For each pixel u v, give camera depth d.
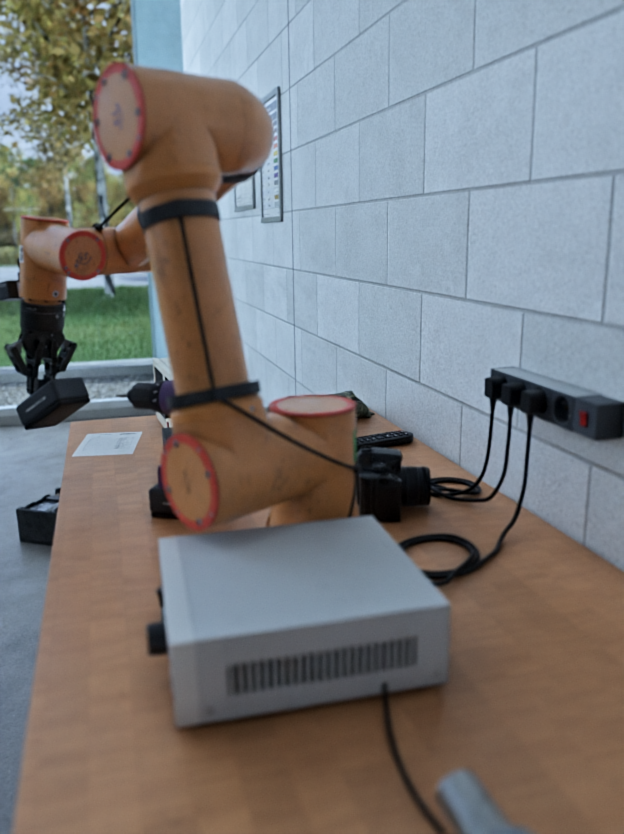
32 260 1.218
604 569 0.981
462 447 1.429
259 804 0.584
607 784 0.598
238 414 0.833
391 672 0.709
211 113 0.837
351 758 0.635
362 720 0.685
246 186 3.222
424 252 1.523
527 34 1.102
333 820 0.567
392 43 1.589
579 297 1.037
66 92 15.899
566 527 1.114
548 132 1.074
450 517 1.169
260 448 0.851
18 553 3.127
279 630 0.667
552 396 1.045
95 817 0.572
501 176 1.209
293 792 0.597
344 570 0.781
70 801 0.588
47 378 1.323
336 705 0.707
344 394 1.755
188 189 0.825
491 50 1.204
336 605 0.708
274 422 0.896
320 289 2.272
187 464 0.840
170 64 6.370
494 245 1.250
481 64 1.239
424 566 0.999
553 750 0.640
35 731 0.673
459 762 0.628
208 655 0.656
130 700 0.718
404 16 1.518
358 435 1.646
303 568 0.787
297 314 2.568
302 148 2.337
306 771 0.620
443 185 1.414
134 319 11.754
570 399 1.004
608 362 0.988
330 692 0.697
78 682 0.748
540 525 1.132
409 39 1.504
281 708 0.688
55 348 1.301
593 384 1.023
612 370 0.982
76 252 1.141
